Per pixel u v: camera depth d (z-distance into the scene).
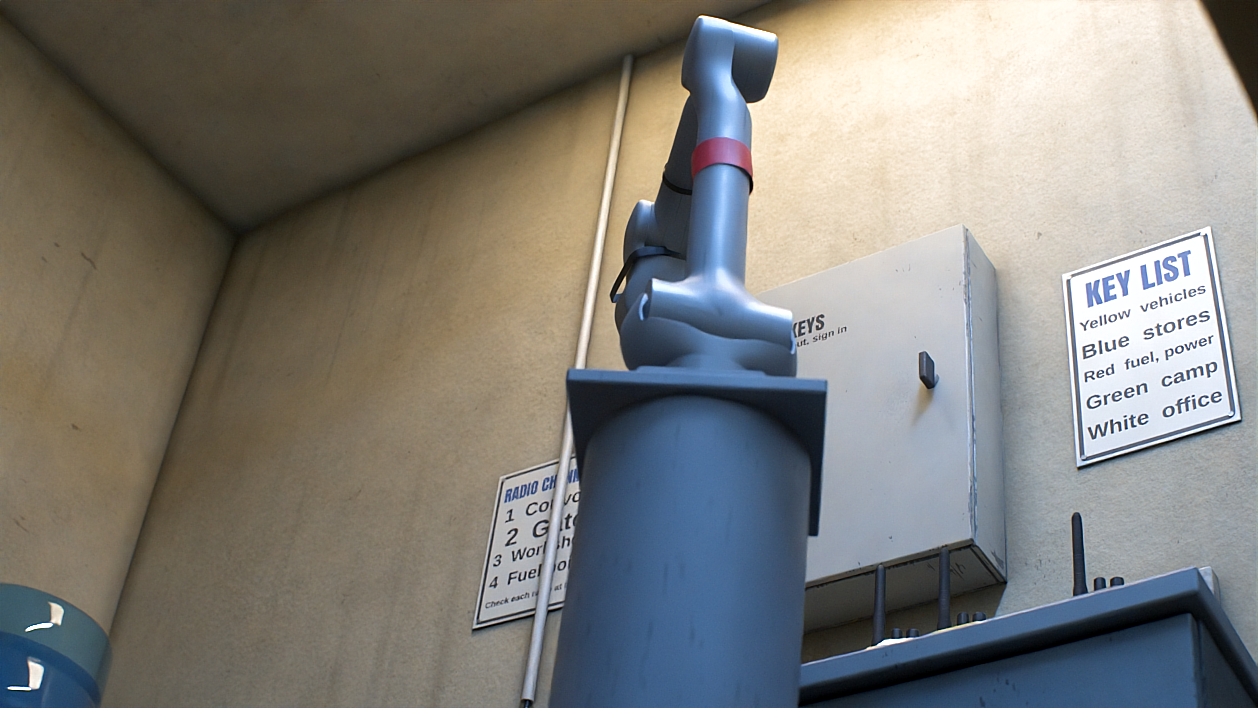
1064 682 1.238
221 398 3.090
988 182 2.275
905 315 2.073
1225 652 1.261
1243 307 1.898
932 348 2.013
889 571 1.872
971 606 1.879
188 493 2.962
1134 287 2.010
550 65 3.007
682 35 2.922
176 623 2.746
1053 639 1.267
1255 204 1.976
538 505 2.401
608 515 1.095
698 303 1.237
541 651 2.228
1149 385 1.910
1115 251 2.068
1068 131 2.243
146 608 2.824
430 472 2.595
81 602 2.811
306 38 3.012
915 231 2.301
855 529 1.915
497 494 2.467
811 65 2.666
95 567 2.862
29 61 3.061
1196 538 1.756
